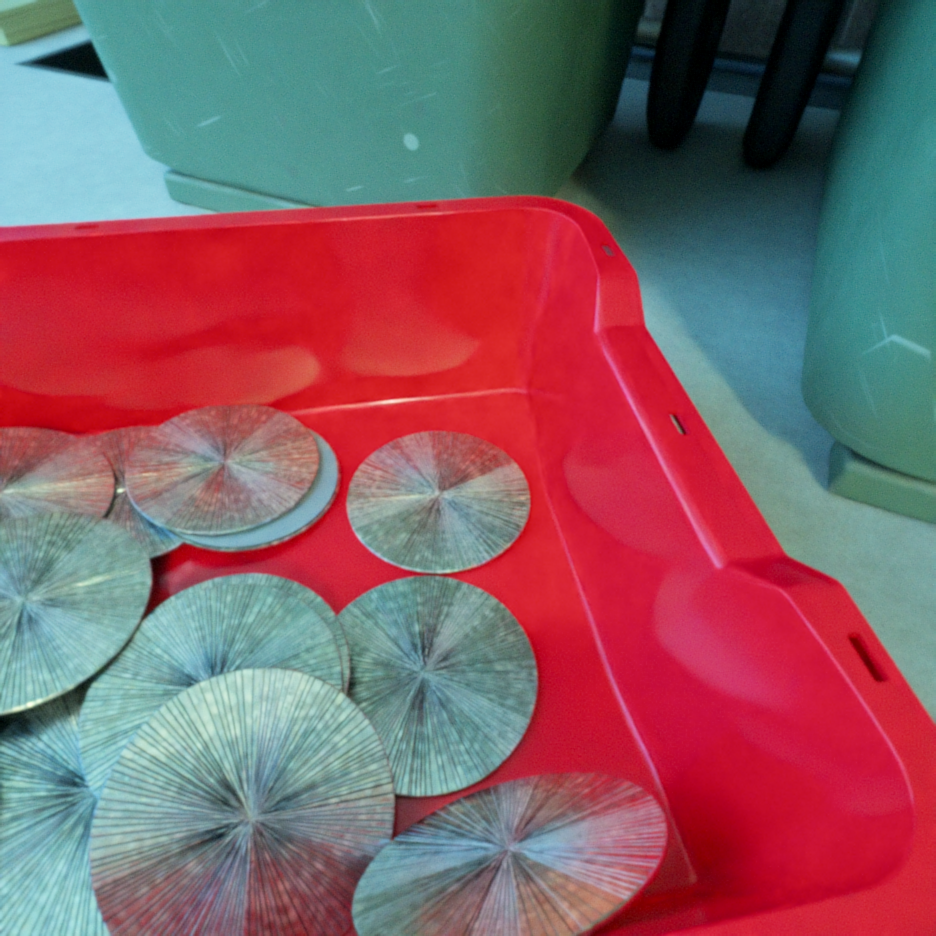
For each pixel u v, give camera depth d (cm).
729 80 83.7
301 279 34.9
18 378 35.6
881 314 28.9
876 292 28.9
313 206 54.0
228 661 26.7
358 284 35.6
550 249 35.6
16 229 31.8
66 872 22.1
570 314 34.1
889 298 28.3
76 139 68.9
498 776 25.9
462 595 31.2
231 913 21.5
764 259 55.0
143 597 28.4
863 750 16.5
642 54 84.8
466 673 28.5
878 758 16.1
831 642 17.6
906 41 33.9
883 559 34.1
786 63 54.7
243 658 26.8
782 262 54.8
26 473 33.4
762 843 20.3
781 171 67.4
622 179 65.2
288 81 44.6
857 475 35.2
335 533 33.9
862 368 30.9
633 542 26.6
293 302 35.6
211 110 49.1
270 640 27.3
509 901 17.7
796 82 55.2
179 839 21.8
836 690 17.2
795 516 36.0
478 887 18.8
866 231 30.3
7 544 29.5
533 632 30.3
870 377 30.7
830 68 60.8
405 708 27.4
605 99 57.8
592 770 26.2
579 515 32.1
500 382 41.5
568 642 30.0
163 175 57.8
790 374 44.5
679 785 24.7
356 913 19.2
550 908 16.9
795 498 36.9
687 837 24.4
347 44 41.0
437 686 28.1
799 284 52.5
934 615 31.9
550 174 48.7
